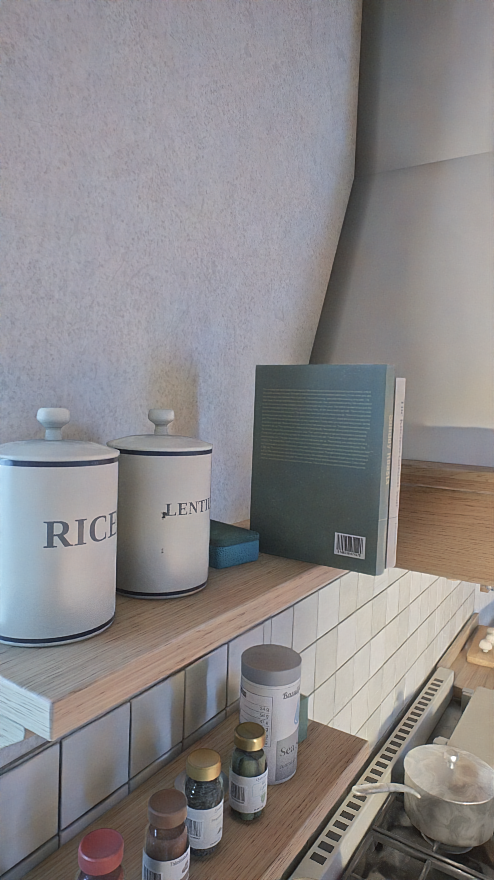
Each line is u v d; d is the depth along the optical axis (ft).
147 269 2.233
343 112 3.601
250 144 2.766
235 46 2.614
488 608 9.353
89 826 2.100
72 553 1.352
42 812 1.938
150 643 1.391
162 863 1.719
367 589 4.435
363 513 2.017
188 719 2.594
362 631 4.403
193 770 1.950
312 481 2.121
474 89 3.375
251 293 2.860
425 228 3.366
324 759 2.545
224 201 2.622
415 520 2.727
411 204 3.481
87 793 2.104
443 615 6.610
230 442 2.792
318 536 2.116
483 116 3.354
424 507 2.702
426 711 5.415
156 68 2.202
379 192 3.642
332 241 3.592
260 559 2.160
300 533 2.157
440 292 3.161
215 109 2.522
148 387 2.282
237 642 2.900
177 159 2.336
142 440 1.702
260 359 2.972
